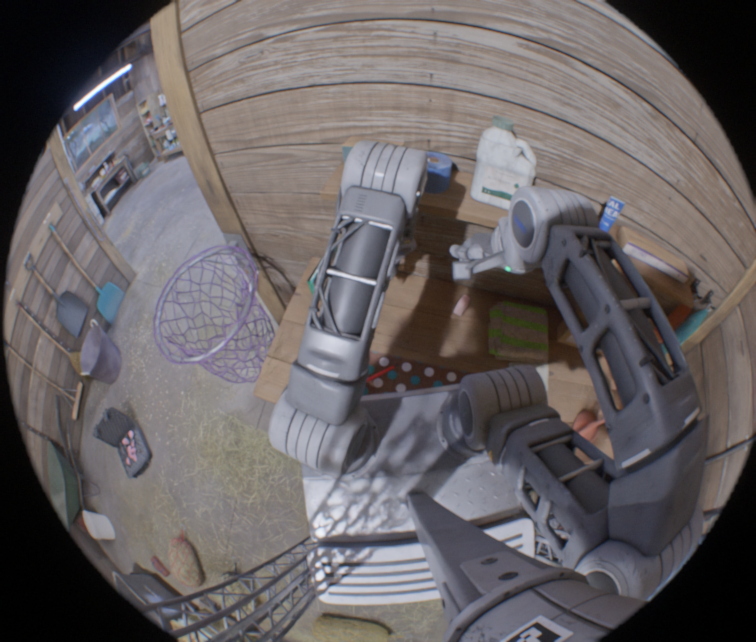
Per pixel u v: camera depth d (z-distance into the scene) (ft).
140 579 1.769
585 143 1.509
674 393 0.302
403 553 1.348
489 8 0.783
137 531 3.453
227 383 5.898
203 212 8.921
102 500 3.532
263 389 2.992
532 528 1.351
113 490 3.928
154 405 5.516
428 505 1.014
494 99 1.550
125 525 3.393
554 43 0.854
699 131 0.527
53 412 3.090
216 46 1.154
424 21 1.053
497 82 1.386
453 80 1.487
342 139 2.201
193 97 1.689
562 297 0.658
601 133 1.348
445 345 3.201
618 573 0.193
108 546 2.429
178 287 7.260
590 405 2.757
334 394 1.136
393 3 0.915
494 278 3.300
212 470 4.896
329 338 1.141
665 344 0.418
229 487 4.737
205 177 2.730
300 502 4.710
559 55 0.936
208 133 2.187
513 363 3.016
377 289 1.130
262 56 1.390
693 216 1.290
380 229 1.153
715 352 1.935
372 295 1.220
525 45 0.992
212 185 2.848
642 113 0.924
